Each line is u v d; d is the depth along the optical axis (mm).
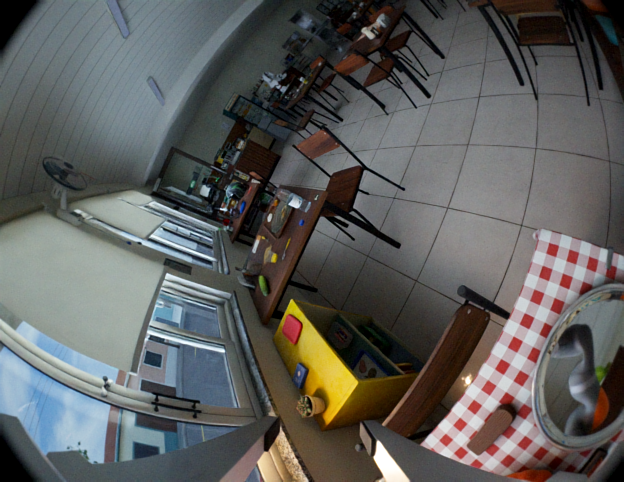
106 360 417
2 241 259
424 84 1885
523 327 302
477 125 1271
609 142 406
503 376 294
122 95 1578
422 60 2027
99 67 889
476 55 1348
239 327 1147
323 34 5480
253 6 2966
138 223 1600
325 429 650
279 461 491
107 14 494
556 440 124
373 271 1708
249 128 6745
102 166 1938
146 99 2259
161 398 508
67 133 951
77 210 1127
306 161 3743
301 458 475
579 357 177
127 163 2765
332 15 6102
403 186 1741
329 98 4161
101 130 1533
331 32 5214
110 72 1096
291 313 1095
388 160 2001
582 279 221
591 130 513
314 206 1180
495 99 1155
